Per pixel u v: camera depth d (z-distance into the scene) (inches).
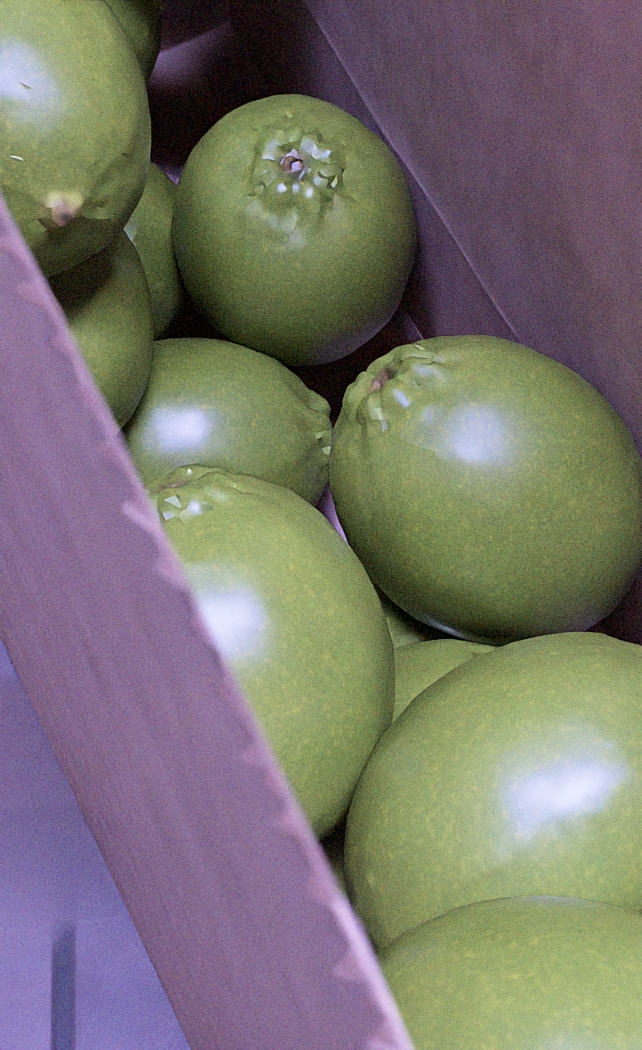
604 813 12.02
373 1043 3.28
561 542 15.26
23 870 18.44
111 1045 17.78
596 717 12.24
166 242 19.09
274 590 12.99
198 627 3.63
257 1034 6.80
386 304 18.46
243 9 22.00
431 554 15.33
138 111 14.93
